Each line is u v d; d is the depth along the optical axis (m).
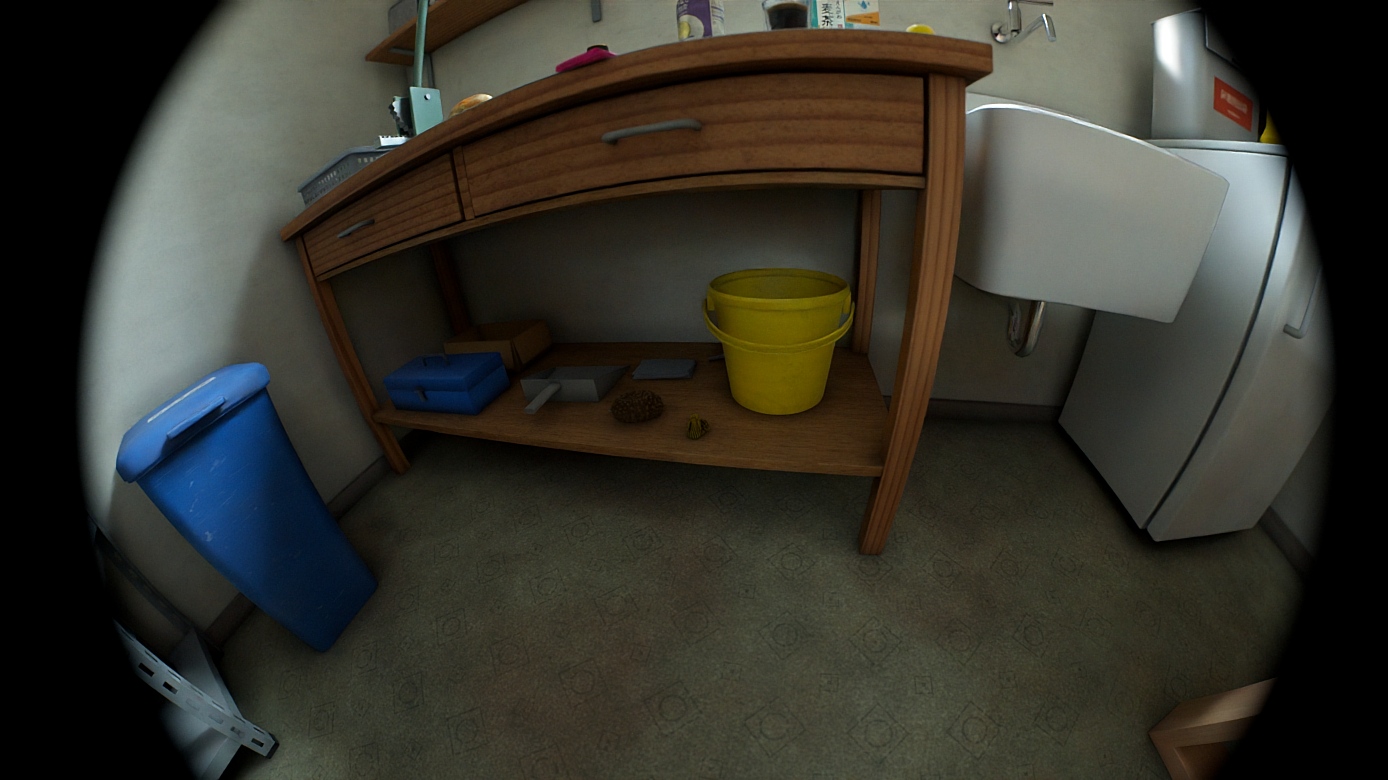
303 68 0.458
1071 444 0.843
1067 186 0.331
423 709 0.419
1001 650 0.449
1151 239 0.314
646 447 0.662
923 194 0.367
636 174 0.422
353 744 0.332
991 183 0.384
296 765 0.259
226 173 0.378
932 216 0.365
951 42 0.239
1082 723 0.299
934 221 0.368
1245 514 0.350
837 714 0.429
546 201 0.465
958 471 0.831
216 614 0.388
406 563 0.686
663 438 0.682
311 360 0.715
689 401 0.789
